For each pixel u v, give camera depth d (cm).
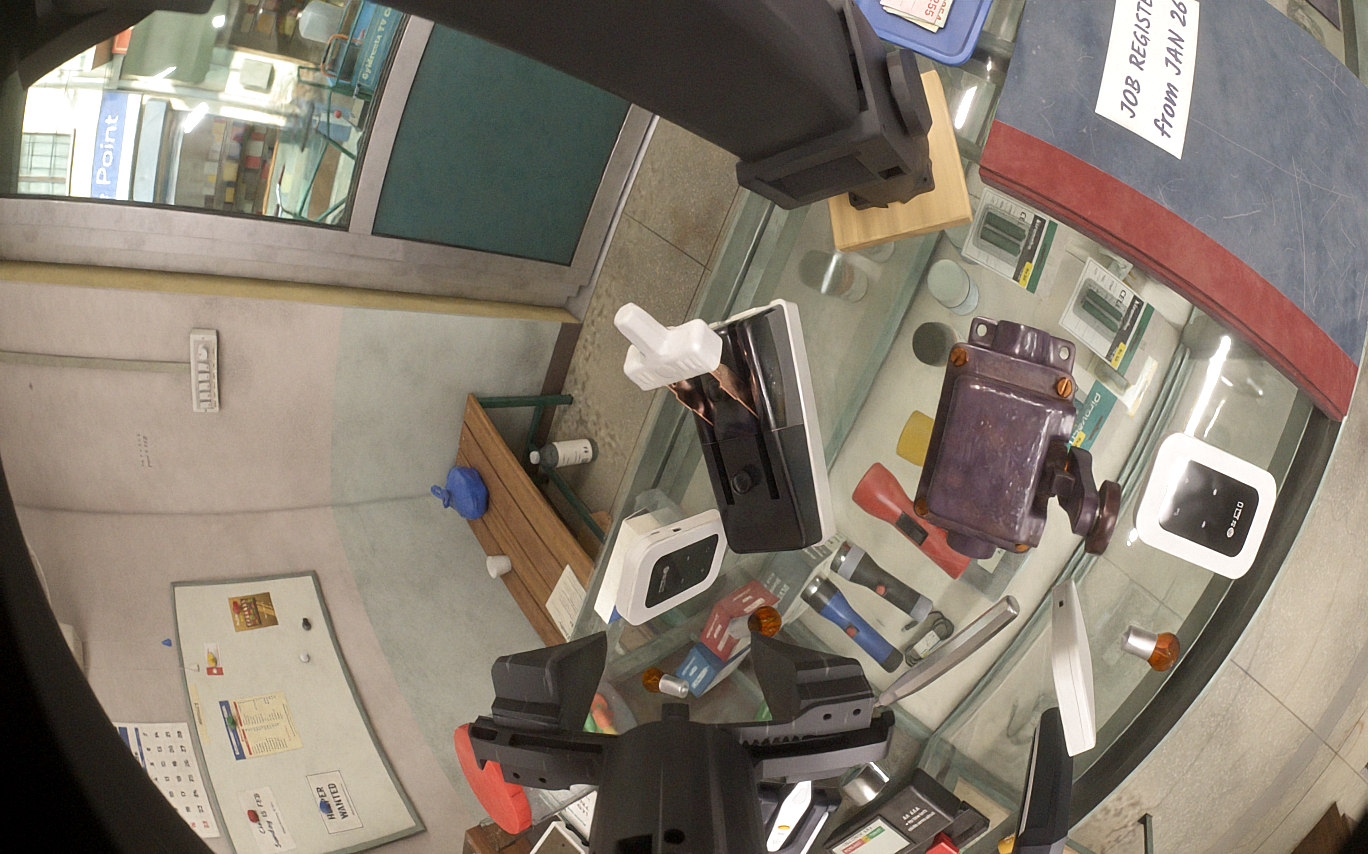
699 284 156.5
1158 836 58.6
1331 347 12.4
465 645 118.8
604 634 24.0
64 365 33.1
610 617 38.0
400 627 110.0
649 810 10.8
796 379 33.4
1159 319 39.4
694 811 10.9
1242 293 17.0
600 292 181.5
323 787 56.4
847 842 27.8
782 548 31.3
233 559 84.0
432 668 105.7
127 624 38.1
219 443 87.0
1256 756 45.0
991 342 27.5
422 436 149.3
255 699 59.8
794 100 14.8
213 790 31.9
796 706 17.3
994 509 20.2
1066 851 57.3
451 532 152.6
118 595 40.0
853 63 20.2
